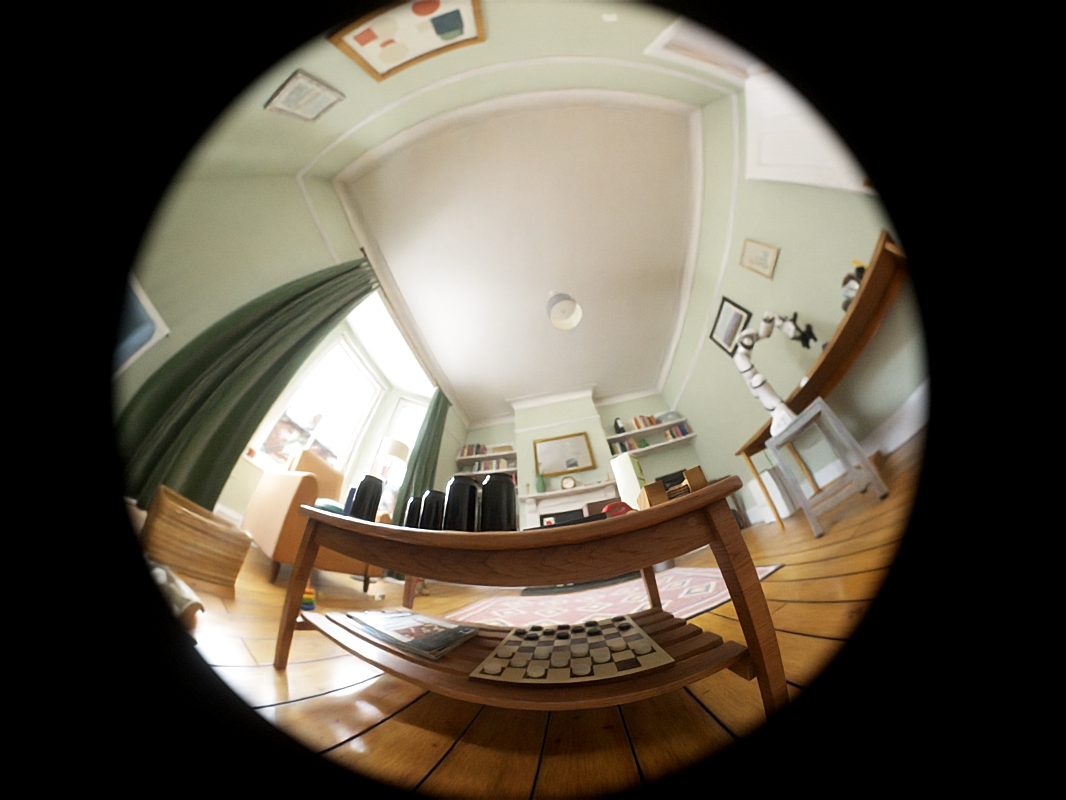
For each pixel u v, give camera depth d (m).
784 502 0.758
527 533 0.230
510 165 1.274
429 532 0.249
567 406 3.439
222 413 0.384
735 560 0.134
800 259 0.529
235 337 0.485
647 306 2.415
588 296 2.352
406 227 1.613
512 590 1.625
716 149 0.655
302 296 0.953
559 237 1.839
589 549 0.227
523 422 3.413
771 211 0.572
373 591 0.876
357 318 2.059
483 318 2.533
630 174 1.259
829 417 0.314
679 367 2.775
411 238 1.712
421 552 0.260
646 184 1.307
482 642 0.281
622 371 3.282
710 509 0.196
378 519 1.131
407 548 0.266
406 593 0.494
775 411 0.656
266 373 0.705
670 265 1.960
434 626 0.316
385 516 1.197
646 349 2.950
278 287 0.701
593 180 1.362
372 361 2.529
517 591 1.563
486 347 2.858
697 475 0.253
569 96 0.697
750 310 1.222
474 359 2.996
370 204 1.332
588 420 3.143
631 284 2.205
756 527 1.031
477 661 0.205
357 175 1.051
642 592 0.816
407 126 0.766
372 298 1.917
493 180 1.379
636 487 0.469
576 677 0.131
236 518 0.504
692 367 2.428
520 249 1.934
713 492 0.191
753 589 0.096
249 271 0.511
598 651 0.193
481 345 2.829
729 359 1.682
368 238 1.582
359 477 1.883
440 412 2.798
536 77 0.489
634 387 3.580
